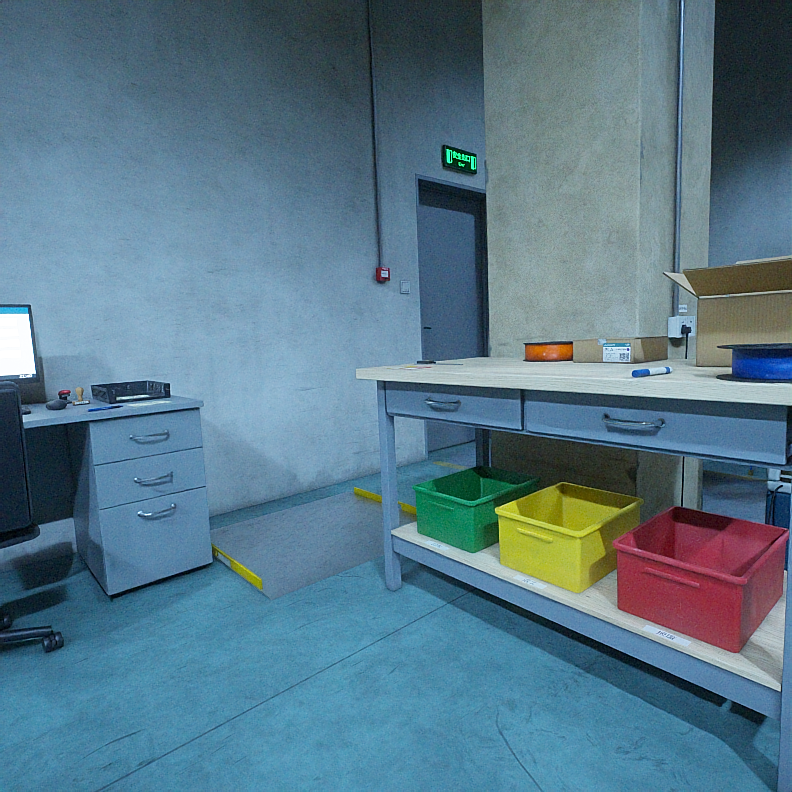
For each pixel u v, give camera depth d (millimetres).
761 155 6628
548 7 2093
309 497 3201
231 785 1149
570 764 1166
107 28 2455
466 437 4564
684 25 2012
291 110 3104
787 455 1008
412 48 3692
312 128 3204
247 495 3064
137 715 1379
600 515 1758
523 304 2332
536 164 2208
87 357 2481
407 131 3707
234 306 2943
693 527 1536
